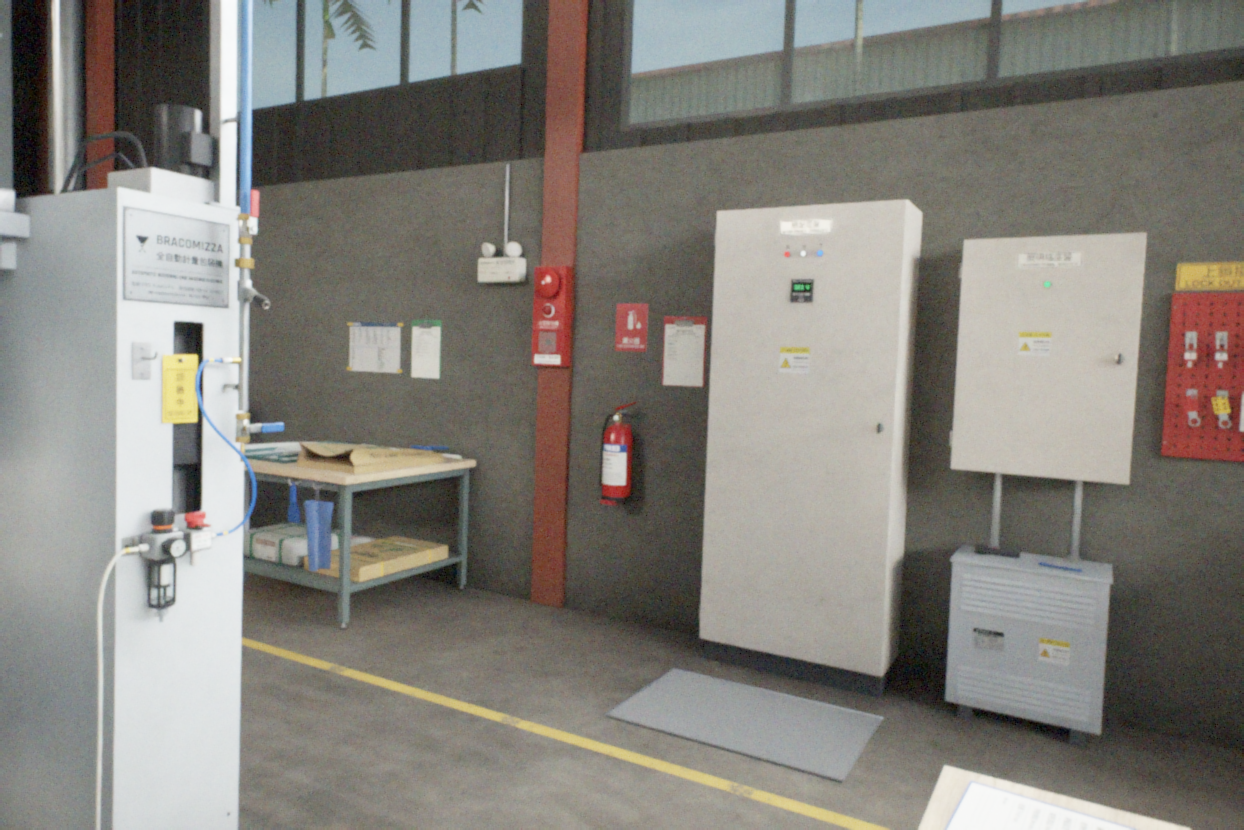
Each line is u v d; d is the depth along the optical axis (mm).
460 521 4794
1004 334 3243
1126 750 3067
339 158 5347
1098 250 3083
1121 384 3059
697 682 3536
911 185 3608
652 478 4263
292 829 2368
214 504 1987
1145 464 3220
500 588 4761
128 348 1793
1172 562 3187
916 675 3655
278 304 5610
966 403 3317
